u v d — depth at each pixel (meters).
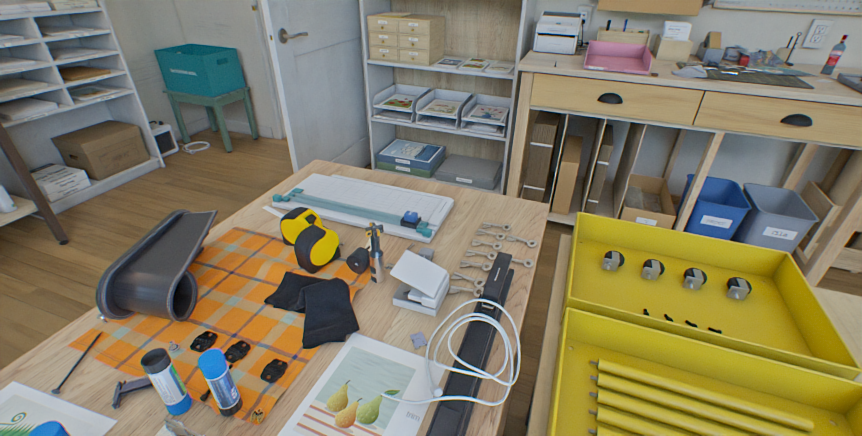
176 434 0.395
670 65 1.802
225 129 2.962
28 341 1.545
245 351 0.560
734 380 0.628
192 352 0.564
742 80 1.581
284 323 0.612
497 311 0.601
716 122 1.610
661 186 2.258
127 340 0.579
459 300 0.665
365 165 2.876
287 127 2.036
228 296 0.659
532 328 1.663
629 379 0.635
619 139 2.389
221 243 0.778
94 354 0.558
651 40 2.087
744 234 1.930
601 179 2.009
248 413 0.492
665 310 0.764
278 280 0.691
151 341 0.579
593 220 0.925
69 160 2.463
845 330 0.737
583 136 2.452
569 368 0.650
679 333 0.652
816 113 1.485
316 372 0.543
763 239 1.864
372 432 0.476
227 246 0.771
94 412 0.489
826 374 0.571
